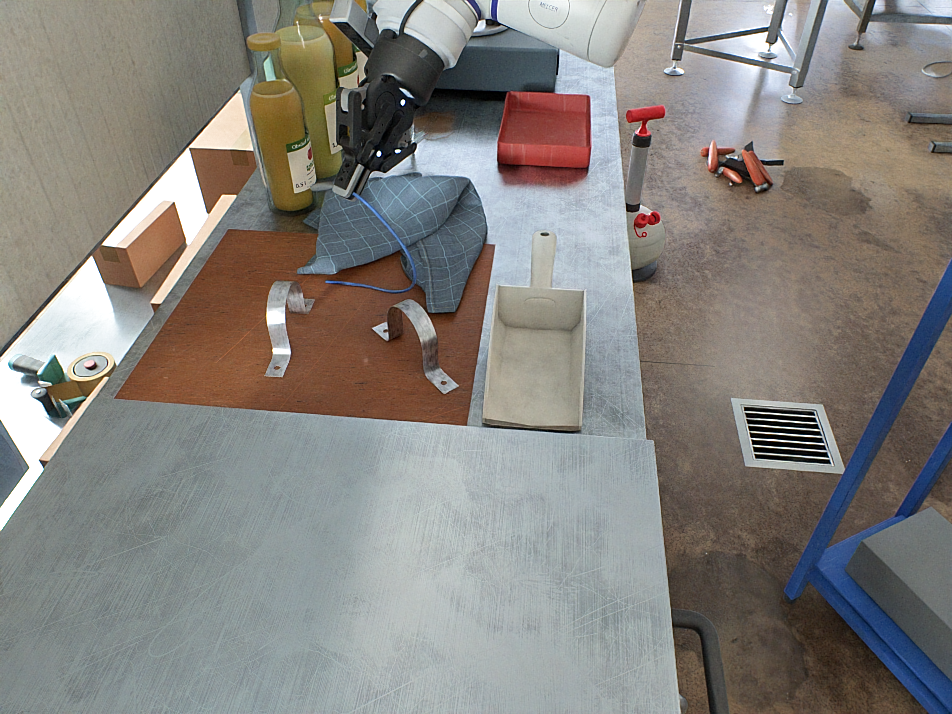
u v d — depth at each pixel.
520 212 1.016
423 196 0.962
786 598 1.558
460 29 0.766
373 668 0.412
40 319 1.902
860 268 2.495
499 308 0.807
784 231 2.671
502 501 0.499
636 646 0.422
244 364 0.780
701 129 3.316
